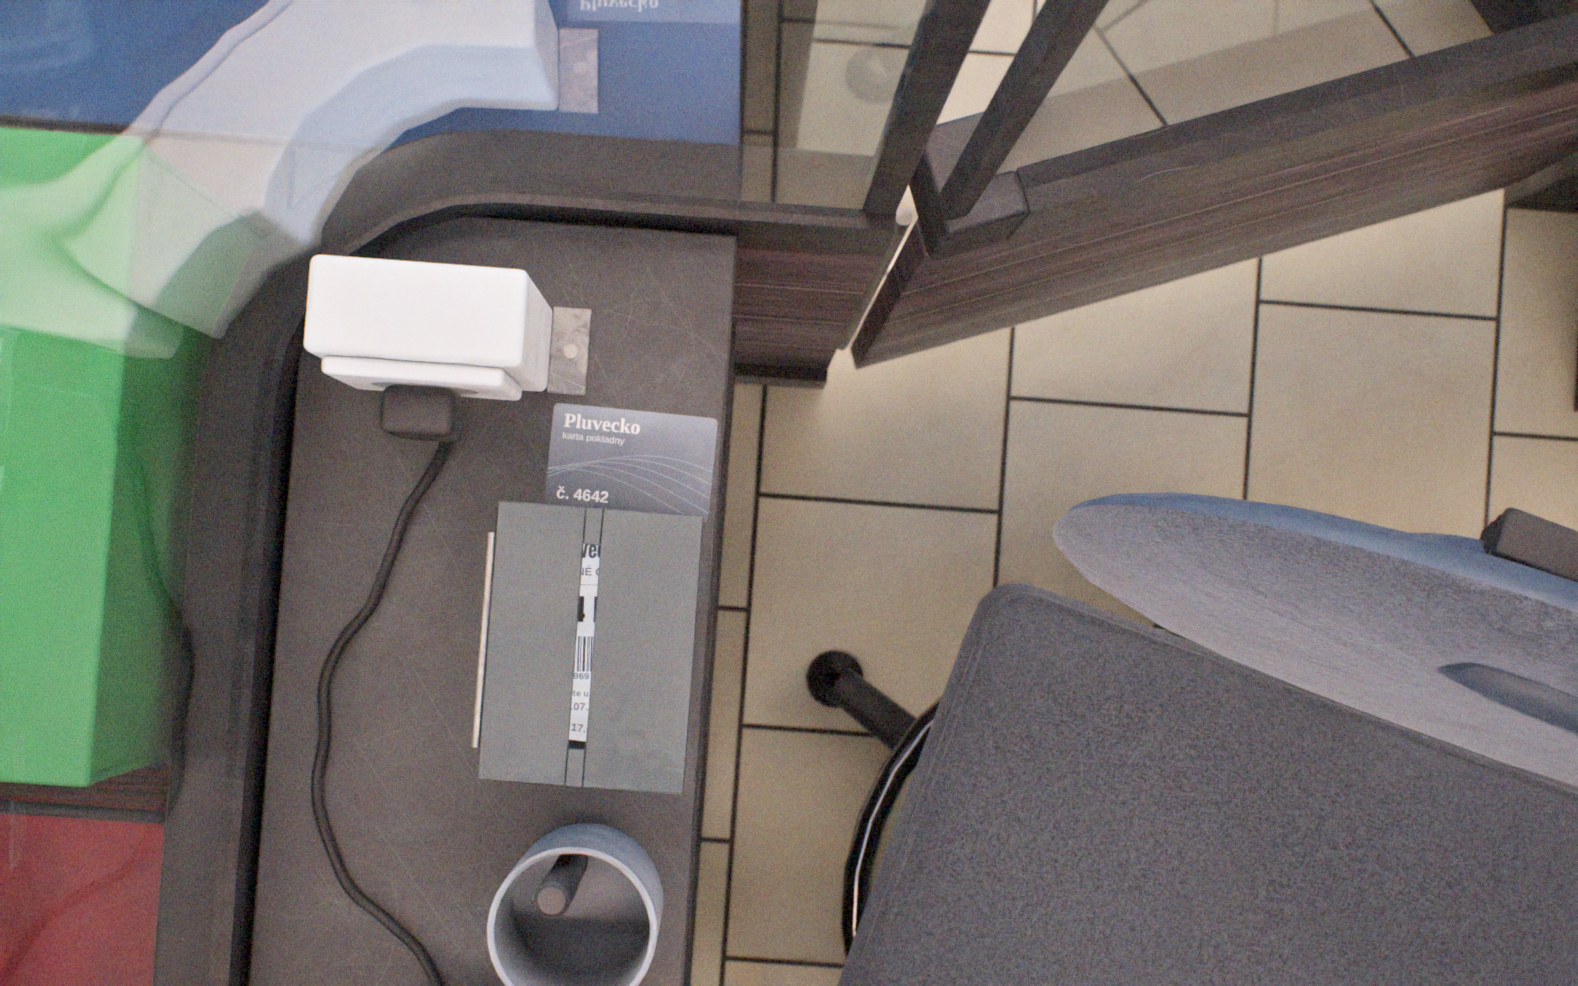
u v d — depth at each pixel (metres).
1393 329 1.886
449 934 1.073
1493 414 1.885
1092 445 1.879
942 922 1.272
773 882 1.862
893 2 1.890
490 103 1.647
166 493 1.050
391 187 1.052
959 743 1.281
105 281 0.956
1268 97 1.060
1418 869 1.277
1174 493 0.945
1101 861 1.272
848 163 1.057
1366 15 1.064
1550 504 1.883
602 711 0.965
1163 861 1.272
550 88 1.648
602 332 1.085
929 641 1.871
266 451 1.046
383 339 0.948
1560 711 0.924
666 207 1.053
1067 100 1.060
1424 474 1.882
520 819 1.076
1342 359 1.885
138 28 1.645
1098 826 1.273
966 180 0.948
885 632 1.871
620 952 1.070
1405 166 1.406
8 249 0.956
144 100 1.643
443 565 1.080
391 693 1.077
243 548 1.045
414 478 1.081
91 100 1.643
